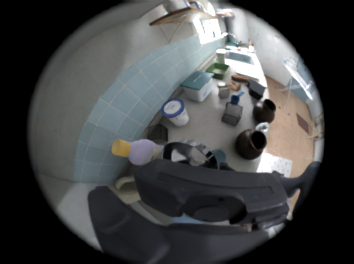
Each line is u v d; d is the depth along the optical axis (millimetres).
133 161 238
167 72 373
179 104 339
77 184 153
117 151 174
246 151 209
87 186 201
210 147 350
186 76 507
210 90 440
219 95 421
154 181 64
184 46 324
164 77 379
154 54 253
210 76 350
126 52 170
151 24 108
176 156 238
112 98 240
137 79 279
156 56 267
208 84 385
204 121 406
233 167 278
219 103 411
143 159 254
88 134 207
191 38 302
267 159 291
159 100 440
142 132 450
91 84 150
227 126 353
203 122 406
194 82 368
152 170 94
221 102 409
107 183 341
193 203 52
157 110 466
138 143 240
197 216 51
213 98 436
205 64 597
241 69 411
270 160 277
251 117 315
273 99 897
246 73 381
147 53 232
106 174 327
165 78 388
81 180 186
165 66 340
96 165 265
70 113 123
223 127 359
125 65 207
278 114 788
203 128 394
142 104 367
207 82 340
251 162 251
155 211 297
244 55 540
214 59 584
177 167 108
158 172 93
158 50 249
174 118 350
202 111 431
